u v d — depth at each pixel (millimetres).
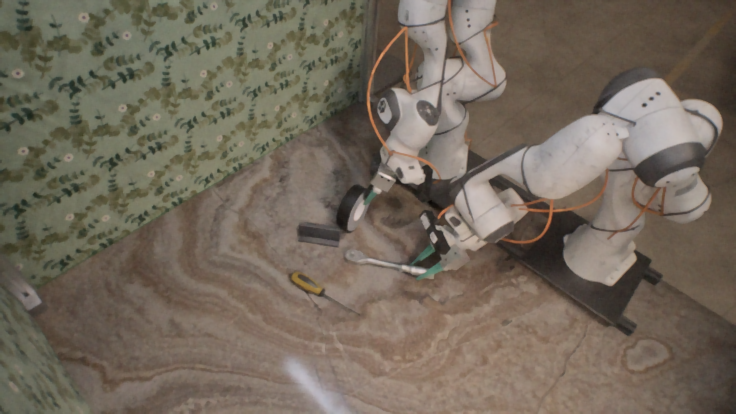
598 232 1119
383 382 1018
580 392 1035
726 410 1028
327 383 1007
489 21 1107
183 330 1064
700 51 3808
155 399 955
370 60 1582
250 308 1117
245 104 1299
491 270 1250
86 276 1140
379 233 1309
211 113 1222
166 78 1057
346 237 1290
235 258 1213
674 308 1209
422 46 1070
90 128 982
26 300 1045
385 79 2253
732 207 2510
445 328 1121
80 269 1152
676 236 2326
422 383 1023
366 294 1169
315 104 1549
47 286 1112
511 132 2815
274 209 1340
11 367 645
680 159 662
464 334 1113
